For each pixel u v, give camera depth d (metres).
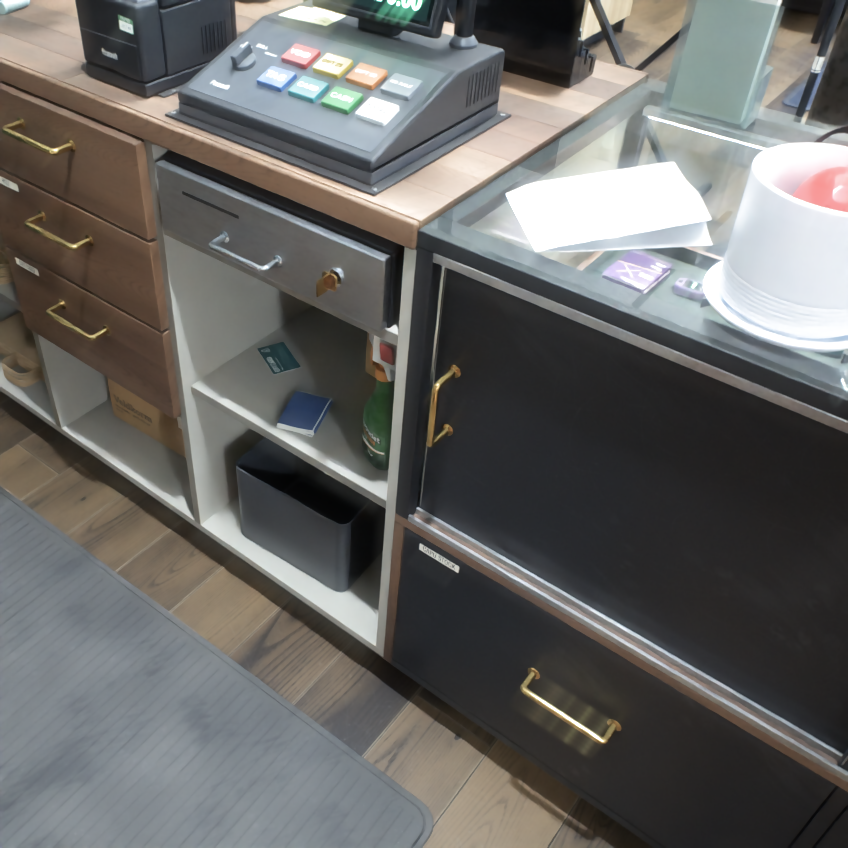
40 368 2.096
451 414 1.166
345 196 1.052
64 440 2.117
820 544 0.905
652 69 4.061
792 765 1.051
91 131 1.298
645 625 1.130
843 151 0.844
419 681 1.520
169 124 1.206
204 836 1.406
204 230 1.250
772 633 1.003
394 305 1.116
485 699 1.413
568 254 1.430
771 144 1.253
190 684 1.614
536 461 1.108
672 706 1.135
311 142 1.089
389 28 1.194
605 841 1.414
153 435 1.954
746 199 0.818
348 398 1.533
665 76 3.995
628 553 1.086
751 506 0.936
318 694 1.608
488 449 1.154
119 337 1.559
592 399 1.002
